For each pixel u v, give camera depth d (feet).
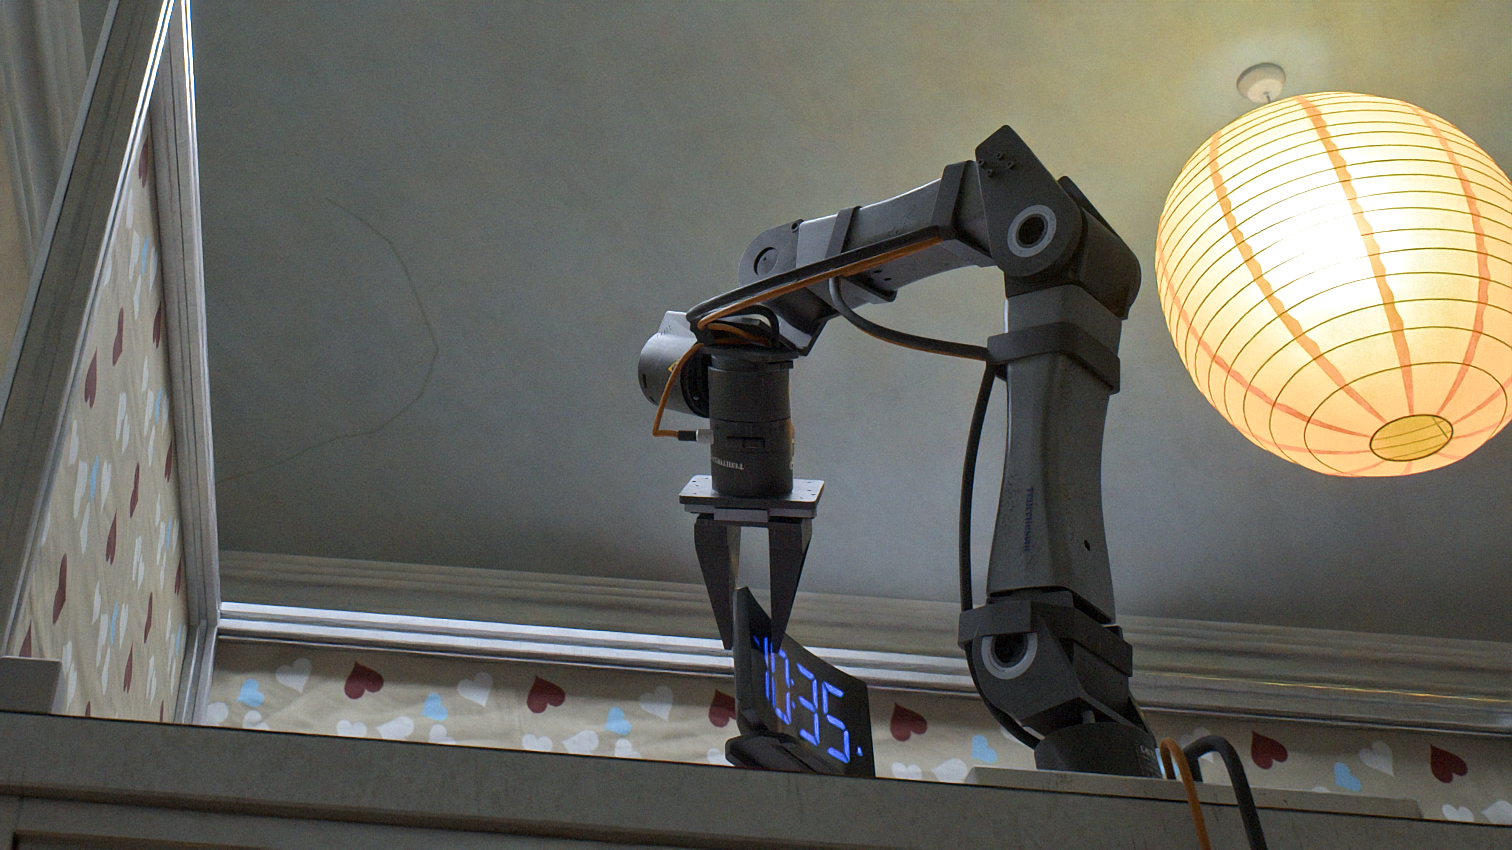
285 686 5.898
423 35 10.469
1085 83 10.487
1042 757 3.066
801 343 4.371
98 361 3.851
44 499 2.945
